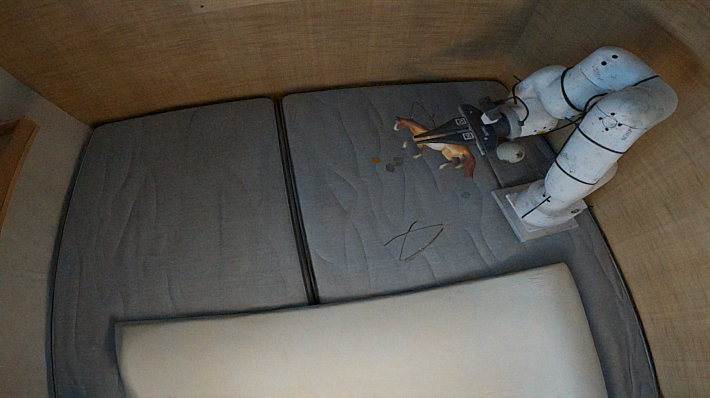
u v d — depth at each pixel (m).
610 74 0.394
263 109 0.961
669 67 0.472
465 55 0.961
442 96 0.996
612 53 0.378
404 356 0.609
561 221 0.752
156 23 0.667
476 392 0.586
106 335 0.627
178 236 0.751
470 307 0.652
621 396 0.564
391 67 0.987
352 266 0.730
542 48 0.817
